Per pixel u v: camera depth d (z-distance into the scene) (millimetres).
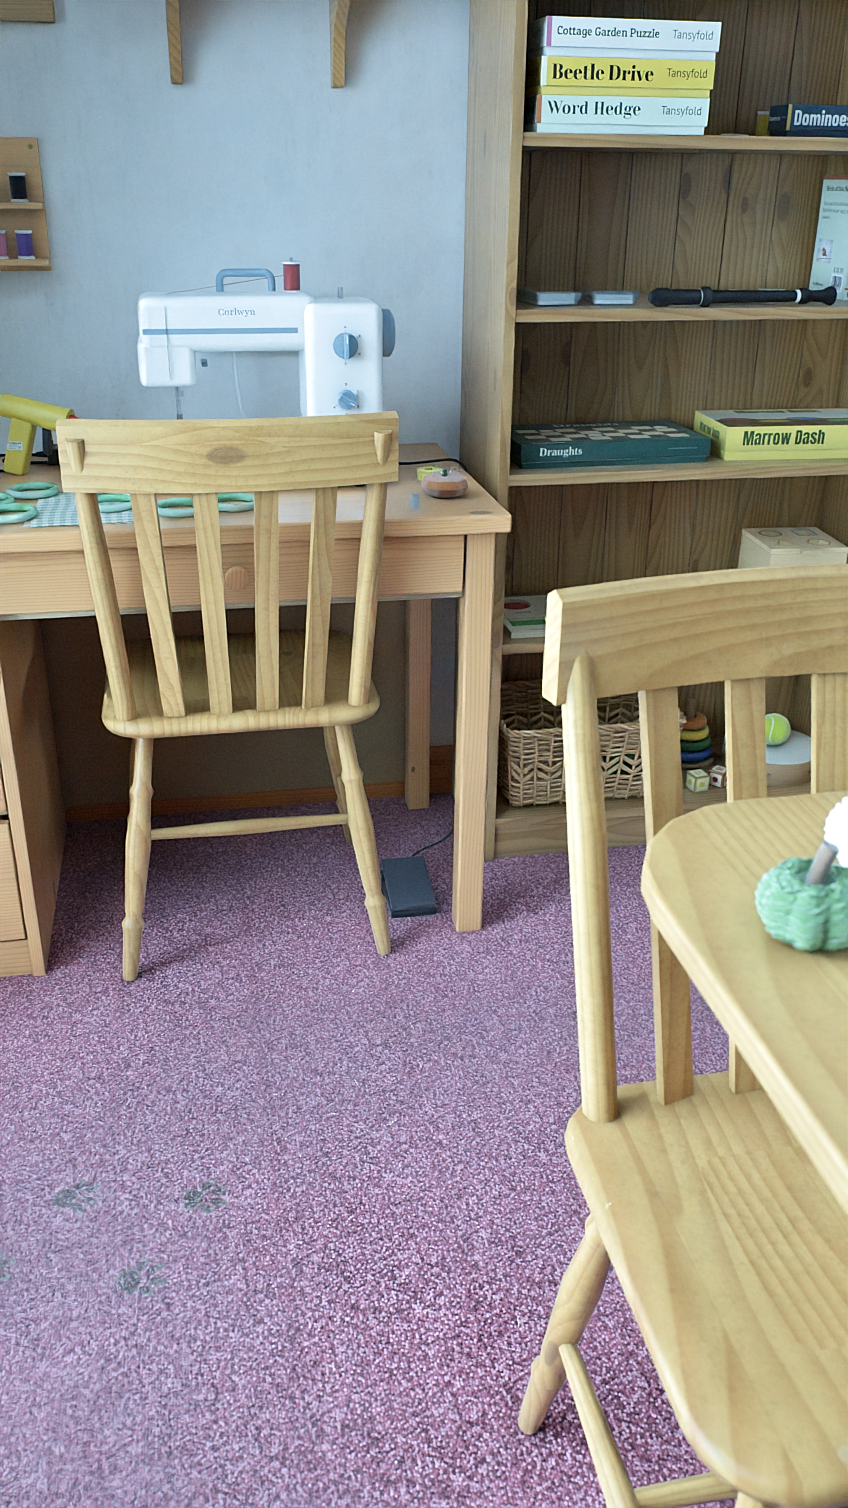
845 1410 814
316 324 1842
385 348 1910
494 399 2020
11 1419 1287
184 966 2027
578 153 2114
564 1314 1164
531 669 2511
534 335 2230
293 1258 1482
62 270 2067
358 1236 1514
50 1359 1353
